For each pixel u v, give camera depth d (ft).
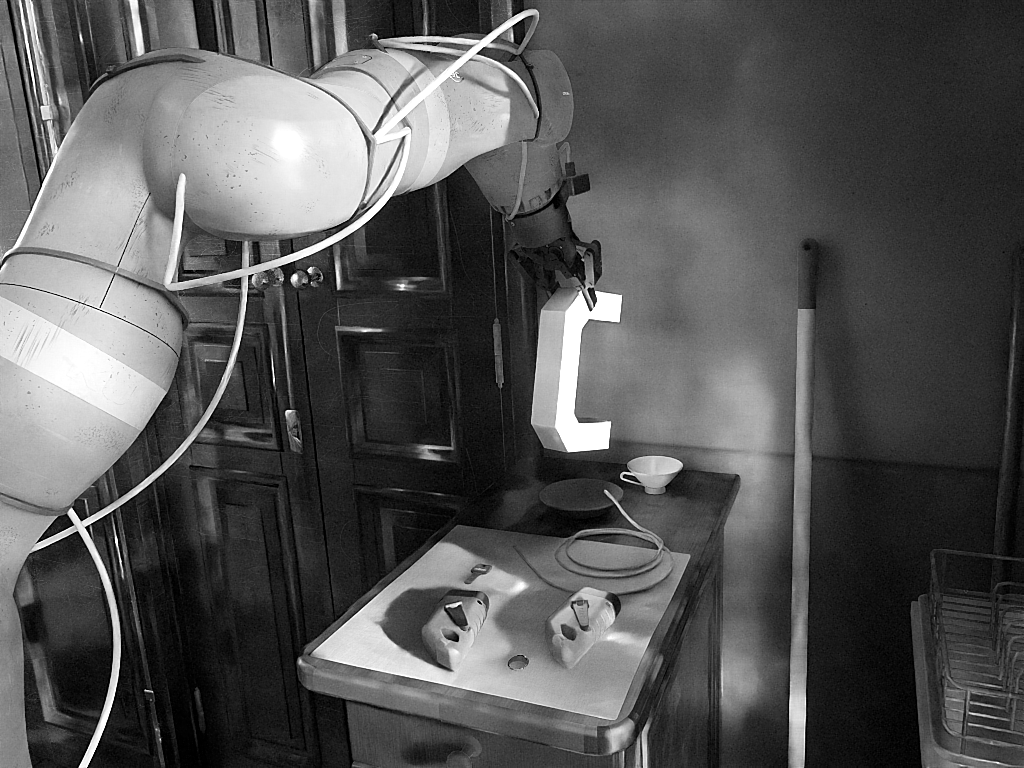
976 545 3.953
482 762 2.759
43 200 1.955
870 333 3.908
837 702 4.409
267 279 4.988
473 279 4.640
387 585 3.267
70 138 2.036
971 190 3.612
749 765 4.700
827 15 3.662
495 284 4.575
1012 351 3.597
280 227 1.995
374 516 5.370
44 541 2.284
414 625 2.961
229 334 5.414
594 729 2.374
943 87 3.560
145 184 2.007
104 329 1.823
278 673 6.001
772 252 3.989
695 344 4.240
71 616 6.399
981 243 3.645
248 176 1.898
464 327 4.735
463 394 4.843
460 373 4.815
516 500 4.041
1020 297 3.550
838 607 4.284
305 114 1.941
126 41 5.131
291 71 4.766
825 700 4.433
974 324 3.732
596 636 2.731
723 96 3.906
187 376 5.657
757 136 3.891
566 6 4.083
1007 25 3.422
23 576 6.540
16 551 2.006
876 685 4.305
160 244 2.092
